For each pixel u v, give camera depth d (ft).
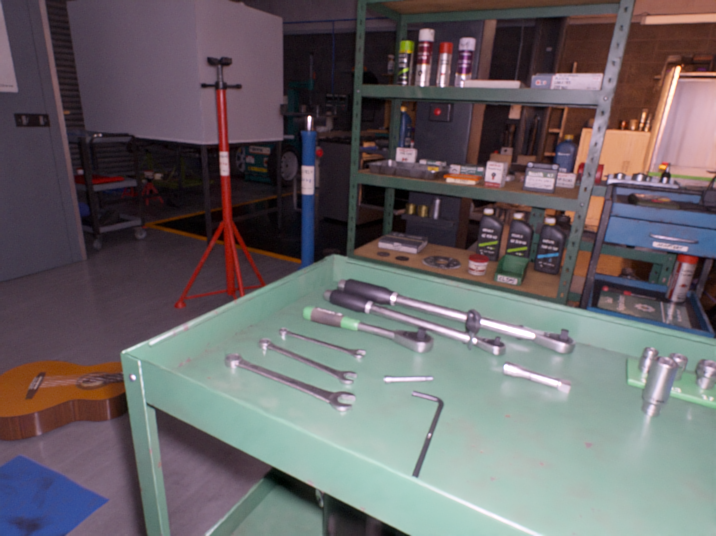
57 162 9.748
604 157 16.420
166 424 5.449
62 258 10.261
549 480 1.284
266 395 1.595
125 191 17.233
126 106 11.788
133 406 1.569
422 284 2.413
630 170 16.141
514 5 5.938
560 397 1.672
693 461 1.386
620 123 16.880
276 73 12.723
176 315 8.232
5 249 9.216
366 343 1.988
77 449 4.993
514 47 18.229
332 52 22.134
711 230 4.382
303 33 22.463
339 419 1.491
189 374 1.694
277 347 1.883
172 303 8.711
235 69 11.325
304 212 7.623
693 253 4.503
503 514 1.166
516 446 1.410
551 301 5.617
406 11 6.618
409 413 1.539
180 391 1.414
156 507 1.693
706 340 1.834
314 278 2.505
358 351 1.900
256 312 2.107
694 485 1.293
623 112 17.056
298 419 1.481
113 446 5.062
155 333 7.559
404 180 6.128
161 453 4.998
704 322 4.931
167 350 1.679
